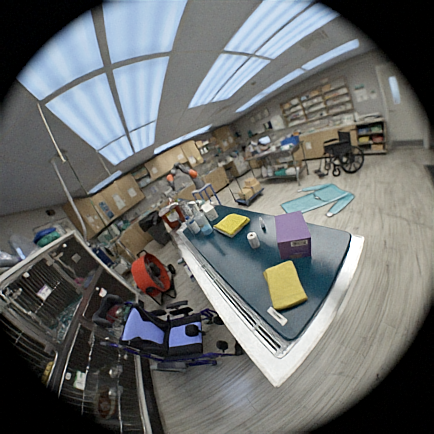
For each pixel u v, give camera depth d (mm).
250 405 398
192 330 732
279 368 200
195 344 700
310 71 1791
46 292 511
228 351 838
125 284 1680
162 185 4739
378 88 1020
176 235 1299
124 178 3790
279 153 2495
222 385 591
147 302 1819
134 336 645
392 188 1013
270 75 1776
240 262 582
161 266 2076
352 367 300
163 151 4413
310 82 2202
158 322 884
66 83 393
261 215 818
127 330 638
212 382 632
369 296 566
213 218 1114
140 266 1519
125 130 1588
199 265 768
